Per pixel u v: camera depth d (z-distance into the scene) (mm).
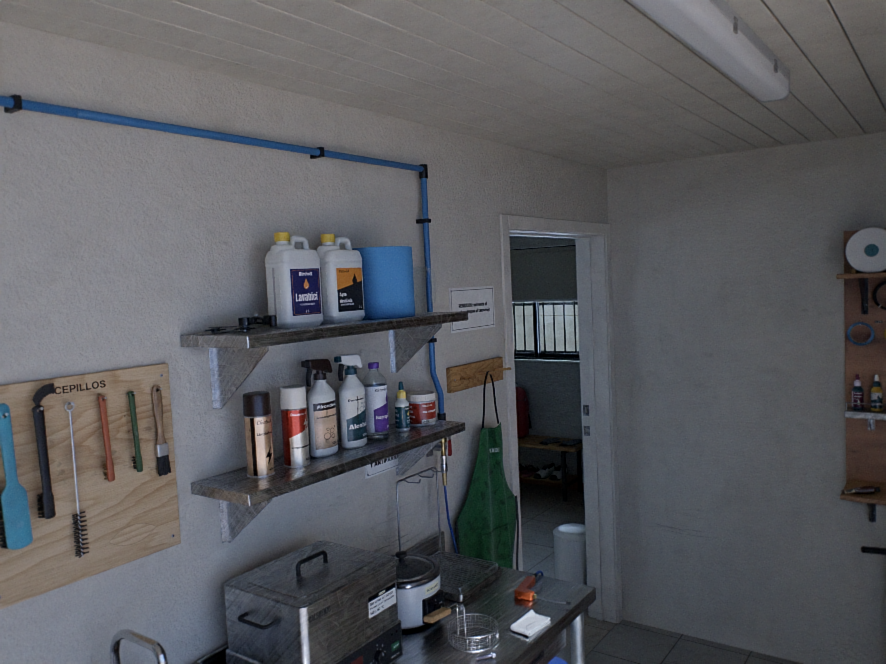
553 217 3245
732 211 3389
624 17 1518
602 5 1445
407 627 1964
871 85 2211
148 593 1629
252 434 1726
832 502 3241
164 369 1644
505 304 2881
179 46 1569
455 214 2617
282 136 1951
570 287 6145
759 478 3413
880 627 3170
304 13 1414
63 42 1475
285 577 1706
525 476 6173
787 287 3278
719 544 3546
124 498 1565
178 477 1691
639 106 2343
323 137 2076
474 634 1938
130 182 1594
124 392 1565
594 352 3783
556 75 1935
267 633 1609
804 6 1503
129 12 1371
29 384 1406
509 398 2905
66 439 1464
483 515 2637
